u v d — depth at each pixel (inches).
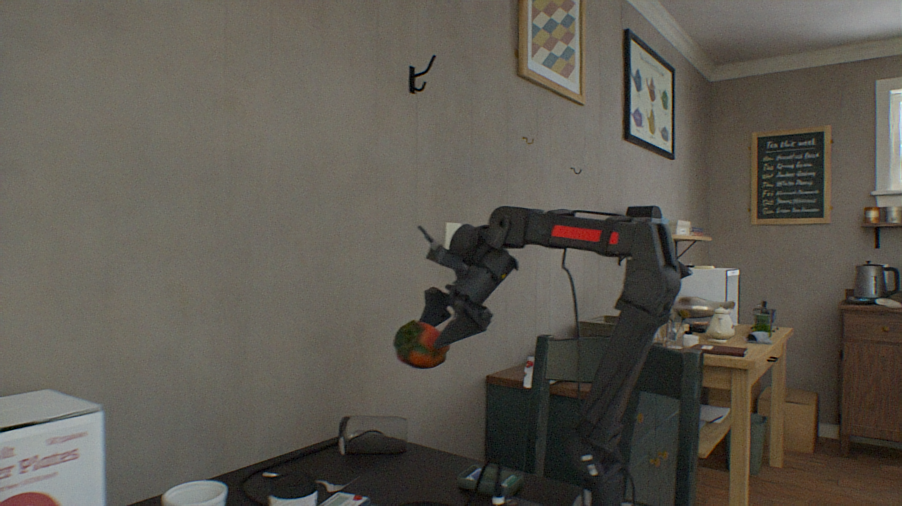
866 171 139.60
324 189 50.50
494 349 72.74
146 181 38.23
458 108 66.13
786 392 142.69
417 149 60.44
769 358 109.04
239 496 38.05
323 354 50.60
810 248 146.83
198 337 41.30
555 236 35.74
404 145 58.81
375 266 55.67
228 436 43.26
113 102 36.47
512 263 38.94
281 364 47.07
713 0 116.28
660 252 31.84
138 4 37.59
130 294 37.48
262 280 45.55
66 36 34.23
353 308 53.41
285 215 47.25
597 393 34.10
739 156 156.73
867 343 126.47
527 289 79.27
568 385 65.11
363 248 54.36
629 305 32.72
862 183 140.10
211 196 42.00
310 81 49.12
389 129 57.01
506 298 74.91
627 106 107.32
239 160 43.80
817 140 145.35
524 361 78.83
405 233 59.08
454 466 43.80
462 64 66.66
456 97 65.80
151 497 37.67
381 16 55.91
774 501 107.19
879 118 137.39
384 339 56.76
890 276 136.81
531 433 53.96
